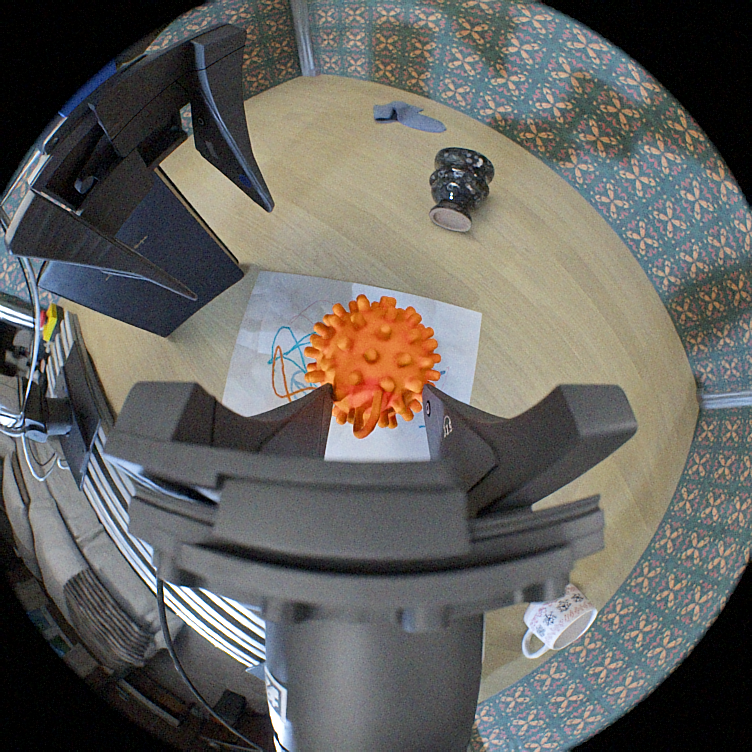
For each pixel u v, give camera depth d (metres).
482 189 0.257
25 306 0.172
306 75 0.367
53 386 0.245
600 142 0.182
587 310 0.308
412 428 0.291
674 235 0.183
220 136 0.069
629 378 0.301
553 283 0.310
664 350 0.308
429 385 0.140
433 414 0.125
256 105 0.350
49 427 0.169
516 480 0.050
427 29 0.127
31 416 0.118
